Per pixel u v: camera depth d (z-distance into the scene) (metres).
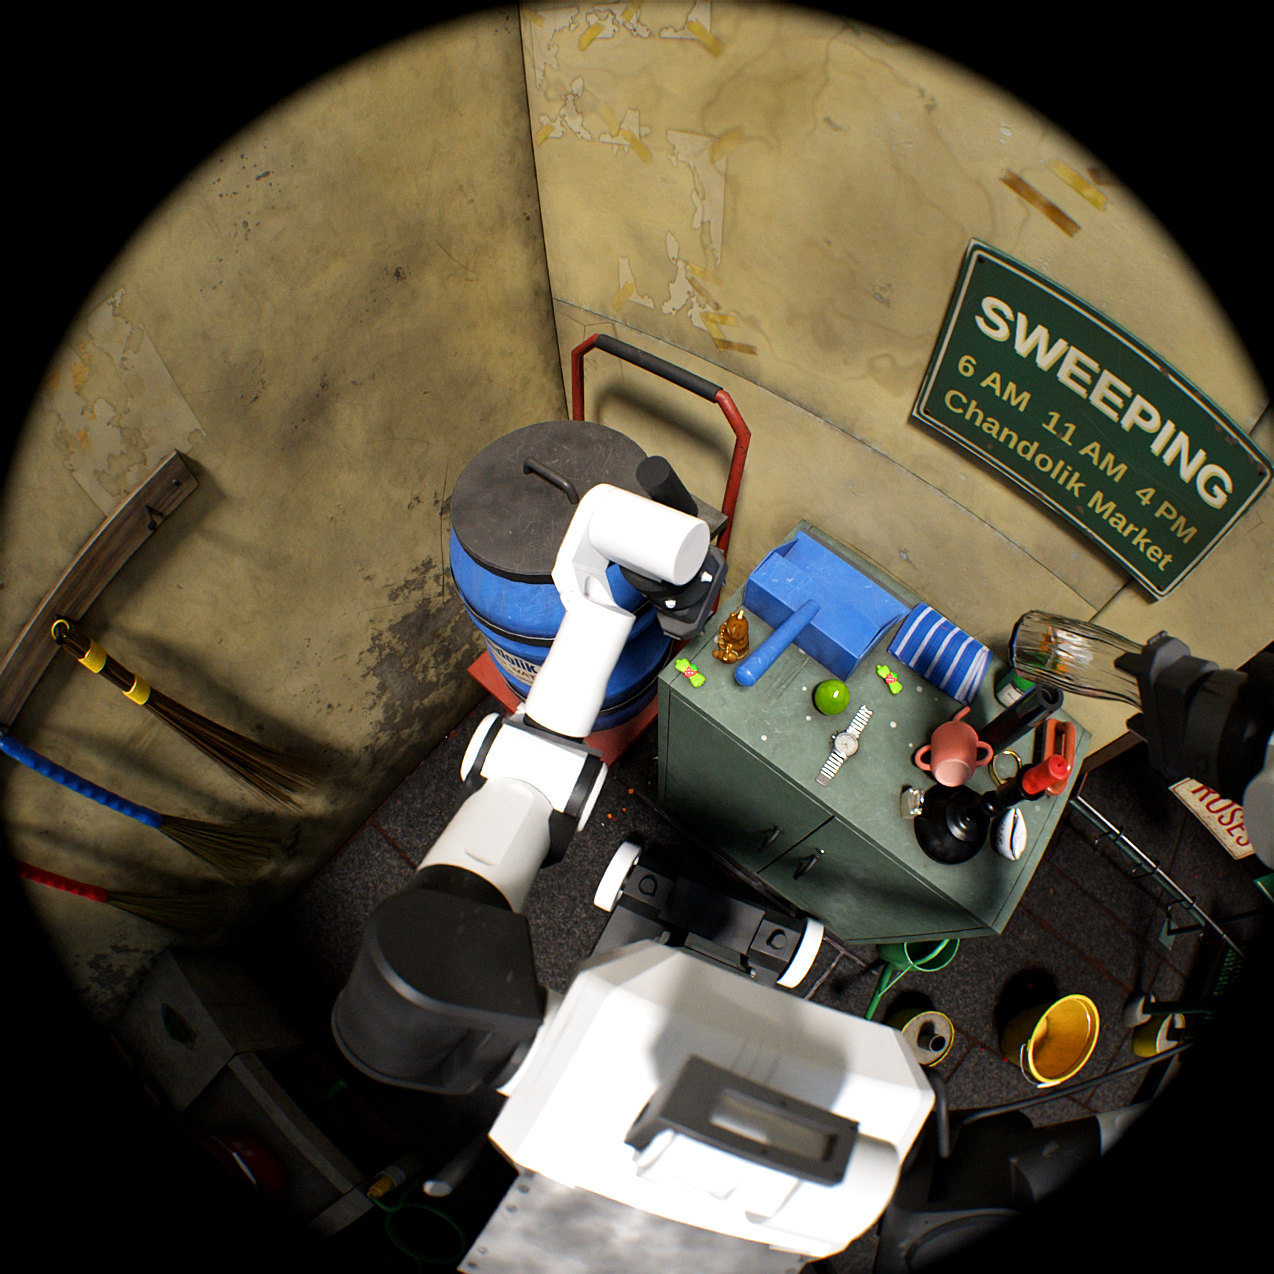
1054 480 0.644
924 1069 0.310
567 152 0.730
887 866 0.878
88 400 0.452
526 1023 0.308
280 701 1.138
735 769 1.038
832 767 0.890
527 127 0.703
